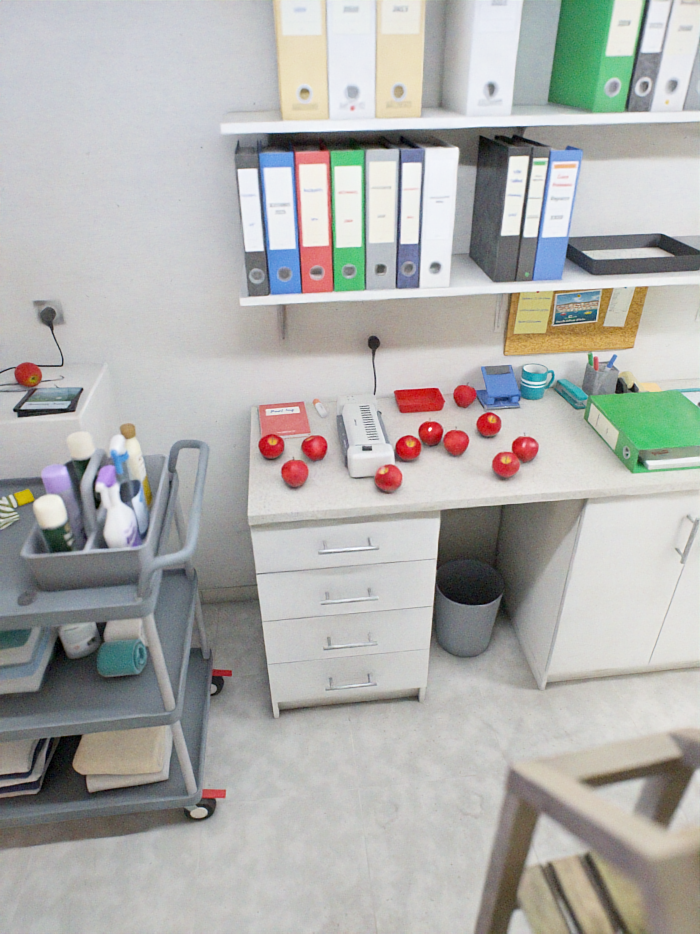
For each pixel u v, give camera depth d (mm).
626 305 2035
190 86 1603
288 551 1702
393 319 1994
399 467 1776
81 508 1628
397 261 1595
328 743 2024
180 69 1582
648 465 1744
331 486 1703
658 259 1683
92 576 1366
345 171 1463
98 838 1788
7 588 1393
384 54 1360
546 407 2061
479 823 1809
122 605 1314
